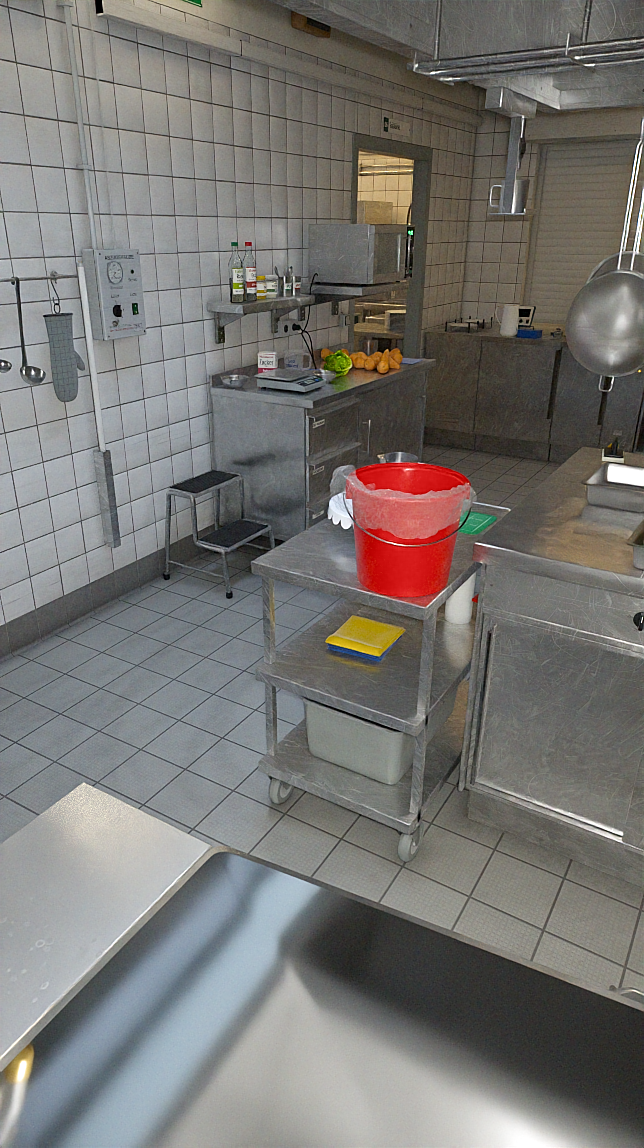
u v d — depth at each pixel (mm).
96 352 3197
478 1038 704
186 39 3193
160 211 3327
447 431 6204
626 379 5297
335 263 4194
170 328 3539
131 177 3151
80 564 3390
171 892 861
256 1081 666
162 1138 626
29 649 3225
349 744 2167
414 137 5107
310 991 743
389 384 4271
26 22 2623
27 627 3214
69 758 2568
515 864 2152
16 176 2714
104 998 742
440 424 6144
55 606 3321
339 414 3844
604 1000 744
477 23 1876
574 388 5500
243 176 3737
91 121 2928
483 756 2142
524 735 2044
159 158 3256
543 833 2188
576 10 2319
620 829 1994
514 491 5186
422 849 2201
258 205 3883
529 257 6118
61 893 922
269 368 4013
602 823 2016
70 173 2899
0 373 2832
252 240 3904
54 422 3093
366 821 2303
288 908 838
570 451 5746
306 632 2304
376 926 818
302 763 2242
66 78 2797
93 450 3304
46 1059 689
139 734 2690
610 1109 649
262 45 3646
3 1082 672
